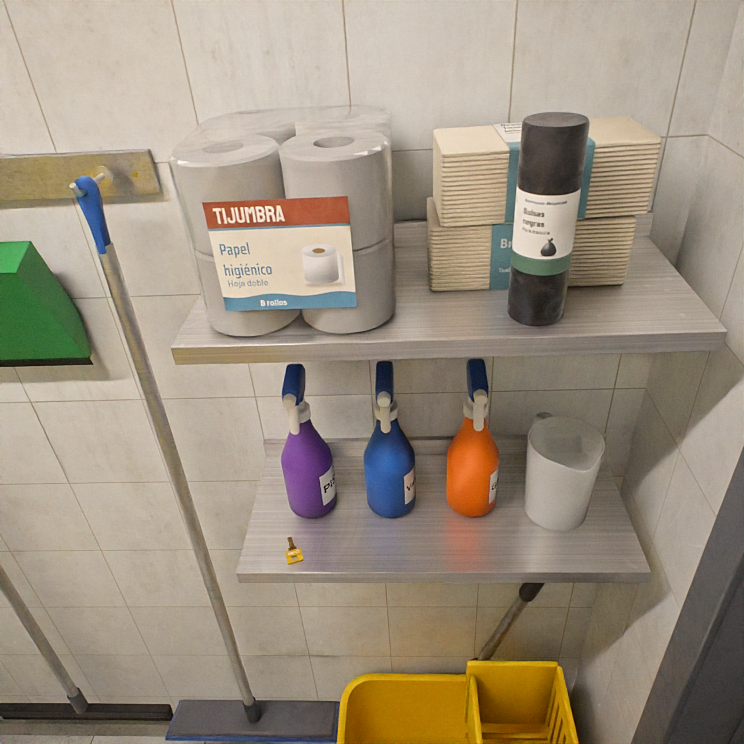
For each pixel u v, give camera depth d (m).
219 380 1.035
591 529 0.940
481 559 0.906
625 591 1.131
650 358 0.974
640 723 1.029
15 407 1.088
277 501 1.026
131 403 1.072
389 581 0.909
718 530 0.746
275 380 1.030
